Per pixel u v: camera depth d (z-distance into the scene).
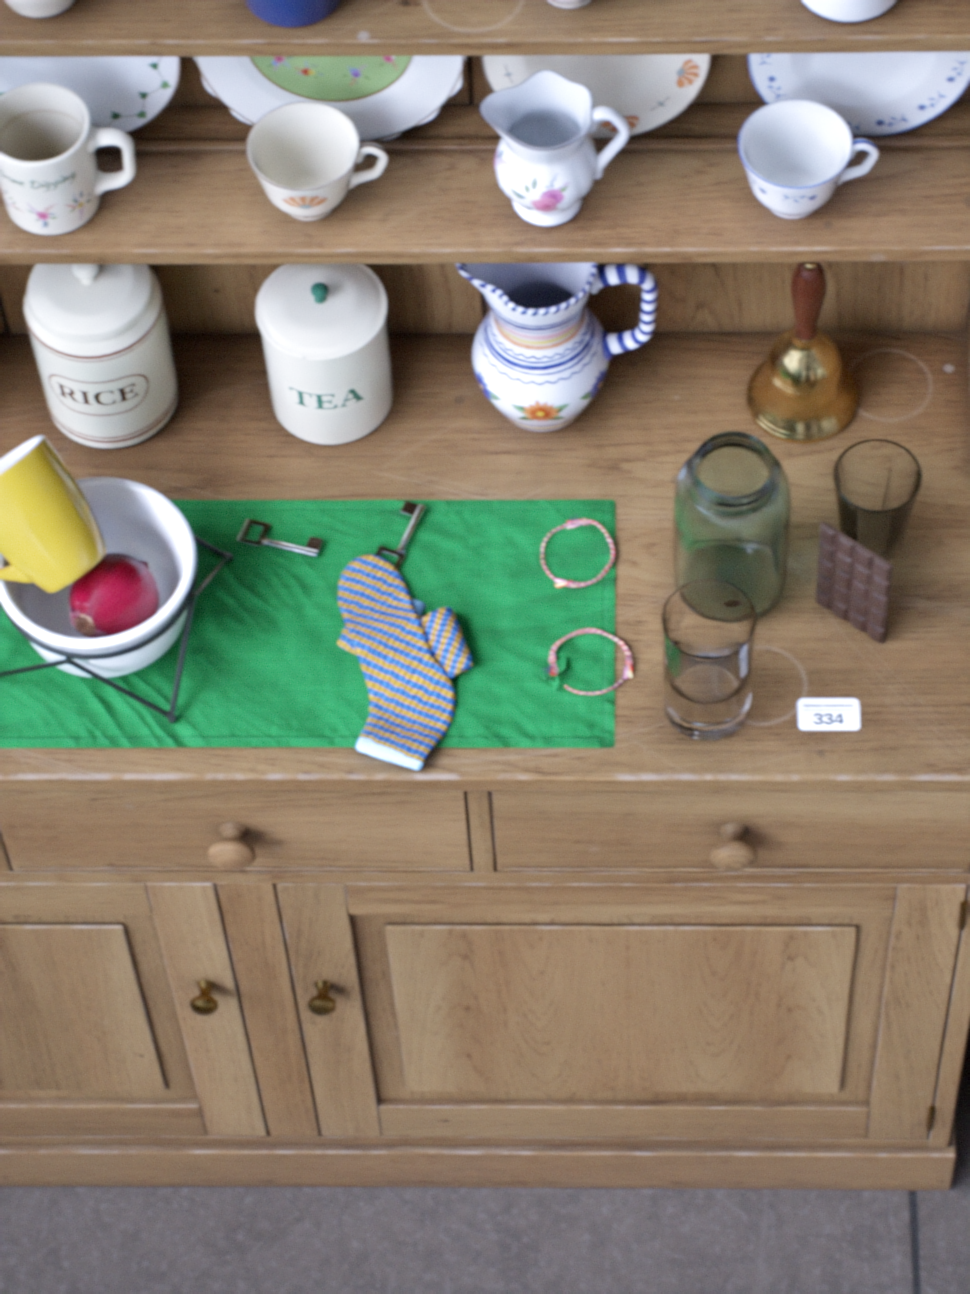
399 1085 3.631
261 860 3.215
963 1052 3.524
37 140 2.954
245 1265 3.772
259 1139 3.729
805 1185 3.784
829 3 2.691
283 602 3.131
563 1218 3.787
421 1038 3.526
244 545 3.162
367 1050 3.545
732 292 3.212
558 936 3.337
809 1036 3.507
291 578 3.143
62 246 2.939
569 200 2.889
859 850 3.179
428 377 3.248
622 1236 3.775
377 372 3.160
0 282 3.220
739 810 3.122
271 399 3.229
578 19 2.718
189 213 2.953
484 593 3.130
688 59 2.913
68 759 3.061
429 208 2.948
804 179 2.941
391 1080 3.621
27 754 3.065
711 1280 3.748
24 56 2.737
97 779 3.055
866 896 3.252
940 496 3.168
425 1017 3.486
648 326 3.131
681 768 3.039
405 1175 3.781
